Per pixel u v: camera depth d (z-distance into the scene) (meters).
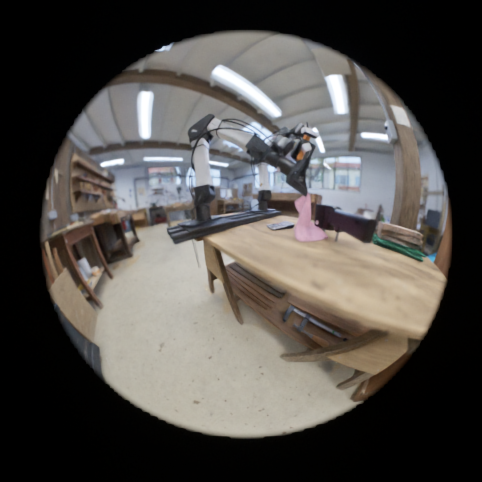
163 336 0.423
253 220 0.552
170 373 0.213
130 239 1.610
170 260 1.363
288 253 0.238
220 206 3.821
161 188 3.662
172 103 0.892
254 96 0.930
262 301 0.529
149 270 1.081
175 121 1.435
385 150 1.126
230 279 0.723
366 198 2.173
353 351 0.100
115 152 1.403
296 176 0.303
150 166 3.141
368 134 0.918
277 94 0.955
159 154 2.641
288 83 0.660
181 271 1.150
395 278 0.089
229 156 3.875
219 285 0.981
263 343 0.466
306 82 0.543
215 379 0.247
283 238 0.331
